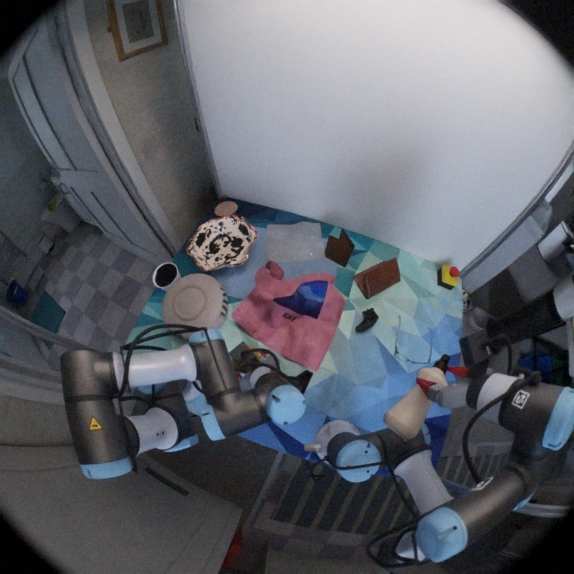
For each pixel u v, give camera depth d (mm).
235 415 290
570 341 575
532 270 1677
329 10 203
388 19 180
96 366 208
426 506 198
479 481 110
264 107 495
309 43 297
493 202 430
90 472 124
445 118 331
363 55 287
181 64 617
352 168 584
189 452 1050
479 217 499
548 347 1171
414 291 704
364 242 795
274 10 225
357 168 577
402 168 512
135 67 438
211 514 700
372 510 849
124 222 1150
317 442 477
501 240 495
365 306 681
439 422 500
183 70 652
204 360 317
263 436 511
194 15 235
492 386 168
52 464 348
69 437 595
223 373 321
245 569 607
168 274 692
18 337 995
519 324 974
